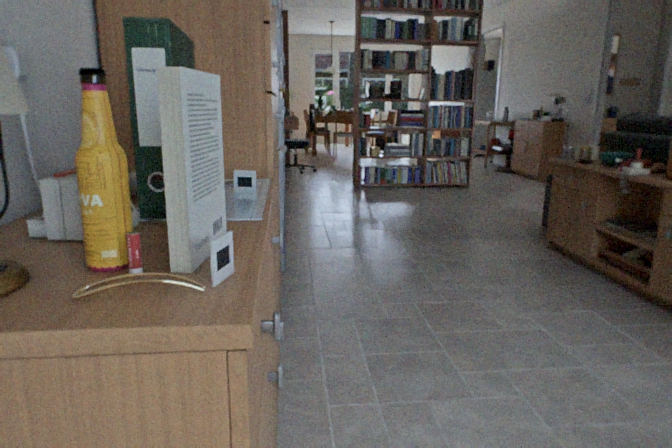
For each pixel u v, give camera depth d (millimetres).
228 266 560
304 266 2987
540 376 1792
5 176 777
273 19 1540
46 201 680
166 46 767
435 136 10496
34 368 430
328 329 2150
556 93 6345
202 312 464
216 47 1241
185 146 540
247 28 1238
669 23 6493
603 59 5614
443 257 3194
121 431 451
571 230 3096
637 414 1576
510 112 7953
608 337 2103
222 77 1259
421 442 1433
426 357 1918
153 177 843
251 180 1062
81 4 1140
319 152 10263
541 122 6323
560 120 6329
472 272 2909
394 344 2020
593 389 1713
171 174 546
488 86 9482
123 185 567
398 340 2055
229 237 558
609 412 1585
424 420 1534
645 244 2469
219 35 1236
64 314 457
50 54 987
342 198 5192
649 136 2900
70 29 1080
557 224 3256
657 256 2378
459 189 5832
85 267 588
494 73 9437
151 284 534
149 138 795
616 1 5480
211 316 455
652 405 1625
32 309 467
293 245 3431
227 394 454
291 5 8578
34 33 926
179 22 1220
